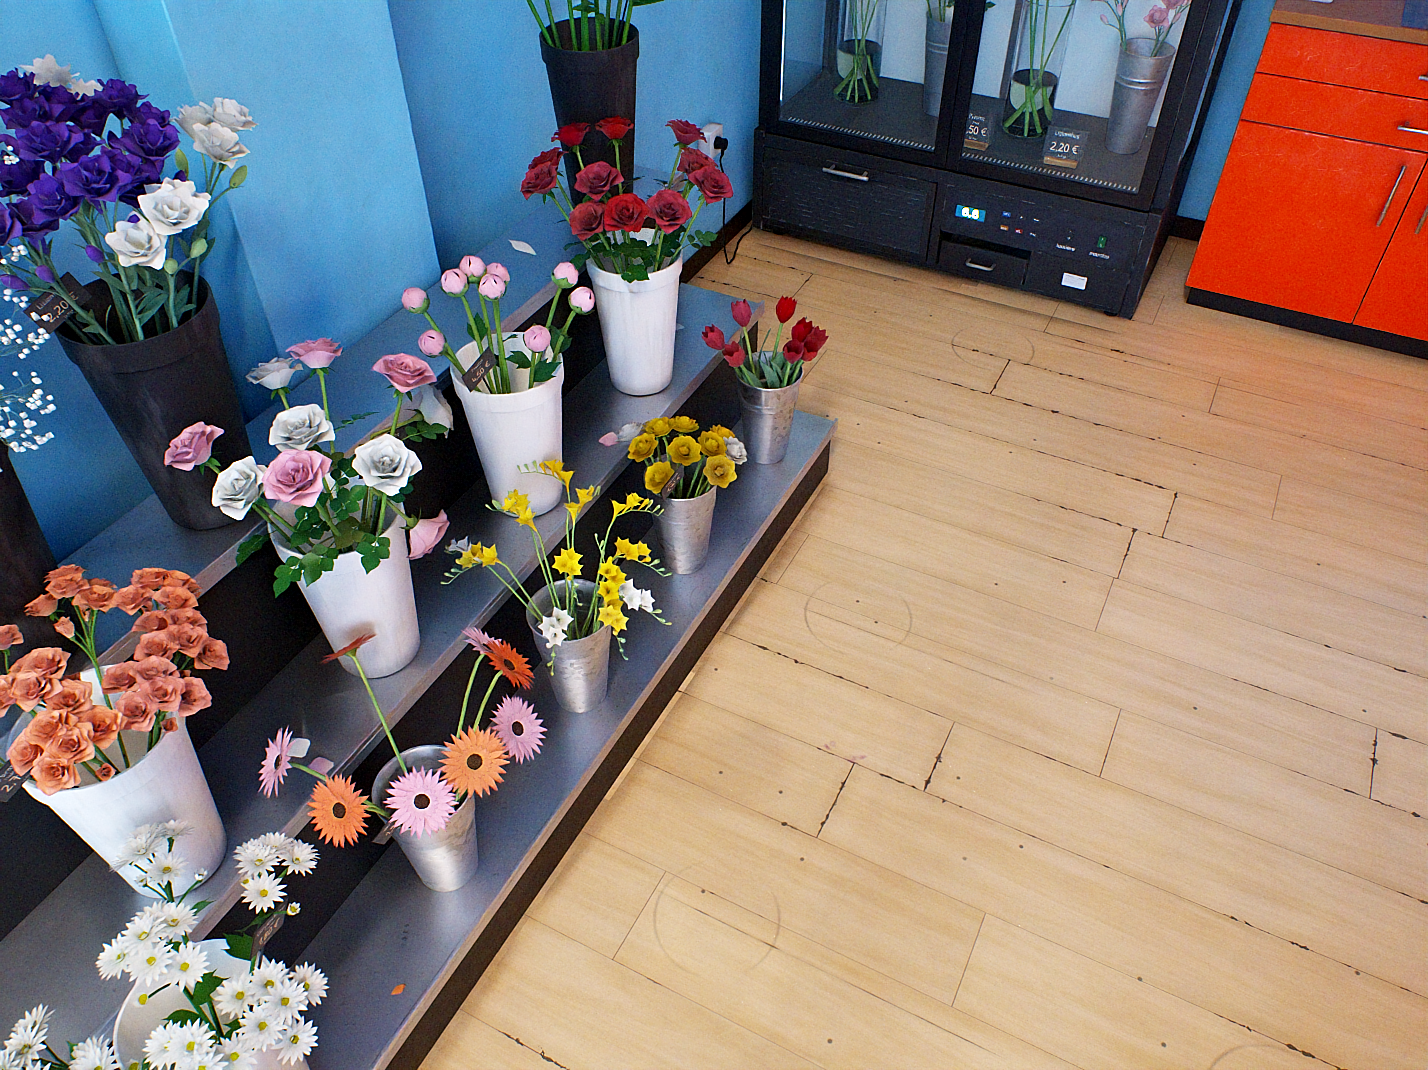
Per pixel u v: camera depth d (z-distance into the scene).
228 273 1.800
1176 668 2.387
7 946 1.474
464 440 2.083
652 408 2.340
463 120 2.337
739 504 2.537
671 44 3.006
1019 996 1.866
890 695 2.335
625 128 2.175
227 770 1.677
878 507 2.768
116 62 1.605
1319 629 2.468
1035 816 2.120
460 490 2.125
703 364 2.438
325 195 1.856
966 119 3.181
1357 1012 1.846
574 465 2.203
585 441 2.259
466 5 2.233
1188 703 2.318
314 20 1.720
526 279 2.185
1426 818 2.115
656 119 3.062
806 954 1.921
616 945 1.933
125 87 1.380
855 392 3.123
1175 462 2.894
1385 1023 1.832
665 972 1.898
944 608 2.517
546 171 1.998
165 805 1.395
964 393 3.119
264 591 1.723
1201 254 3.278
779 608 2.518
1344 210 3.023
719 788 2.168
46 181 1.184
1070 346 3.289
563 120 2.258
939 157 3.287
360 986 1.719
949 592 2.553
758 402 2.494
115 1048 1.348
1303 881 2.020
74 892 1.531
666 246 2.122
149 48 1.554
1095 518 2.737
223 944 1.451
